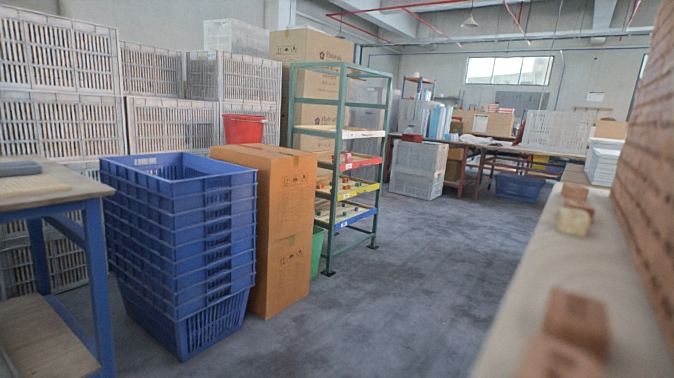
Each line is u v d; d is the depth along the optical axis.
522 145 4.357
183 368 1.381
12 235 1.612
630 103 8.779
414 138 4.384
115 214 1.495
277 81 2.770
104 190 0.997
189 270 1.303
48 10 4.649
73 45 1.659
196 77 2.500
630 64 8.624
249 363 1.433
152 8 5.249
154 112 2.030
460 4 7.070
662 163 0.556
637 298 0.458
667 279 0.407
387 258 2.547
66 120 1.694
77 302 1.752
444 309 1.937
